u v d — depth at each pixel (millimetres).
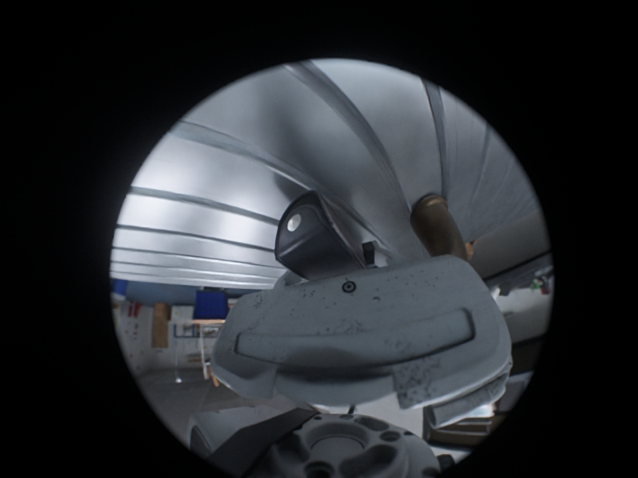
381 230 147
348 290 61
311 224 61
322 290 67
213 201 62
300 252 73
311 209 62
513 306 244
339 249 72
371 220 126
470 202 88
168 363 1747
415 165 58
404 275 56
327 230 59
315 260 80
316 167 61
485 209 88
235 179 51
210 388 1798
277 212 92
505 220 99
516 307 226
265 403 1792
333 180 73
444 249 82
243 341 60
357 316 51
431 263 55
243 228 96
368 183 78
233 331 65
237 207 79
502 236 301
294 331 54
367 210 109
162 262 77
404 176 69
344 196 90
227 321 70
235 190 58
